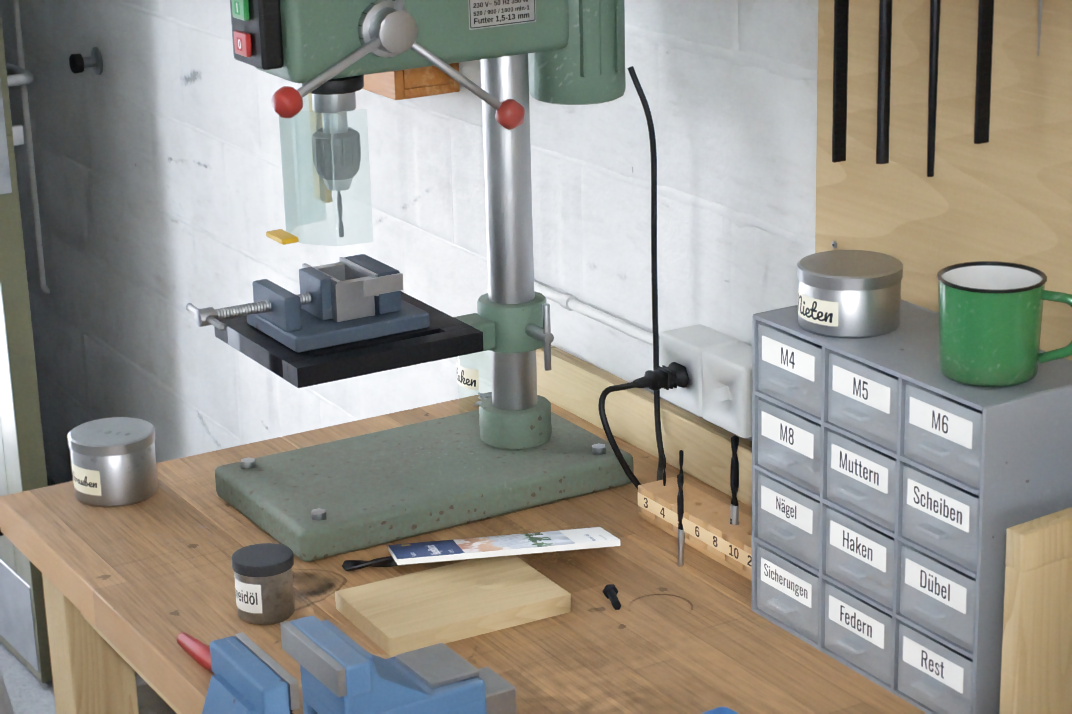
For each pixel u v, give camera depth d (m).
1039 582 1.696
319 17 2.086
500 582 2.068
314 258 3.185
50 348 4.359
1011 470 1.735
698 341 2.285
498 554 2.100
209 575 2.146
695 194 2.317
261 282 2.214
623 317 2.484
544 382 2.600
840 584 1.909
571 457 2.324
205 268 3.565
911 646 1.839
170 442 3.857
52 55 4.027
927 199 1.956
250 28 2.097
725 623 2.013
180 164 3.575
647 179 2.390
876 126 1.998
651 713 1.851
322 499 2.231
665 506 2.208
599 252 2.502
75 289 4.166
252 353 2.204
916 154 1.957
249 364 3.476
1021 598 1.689
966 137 1.897
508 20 2.189
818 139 2.075
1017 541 1.680
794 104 2.143
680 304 2.377
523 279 2.309
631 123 2.397
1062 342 1.840
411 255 2.914
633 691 1.890
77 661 2.344
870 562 1.867
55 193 4.158
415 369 2.964
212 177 3.466
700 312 2.347
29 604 3.877
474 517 2.248
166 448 3.880
